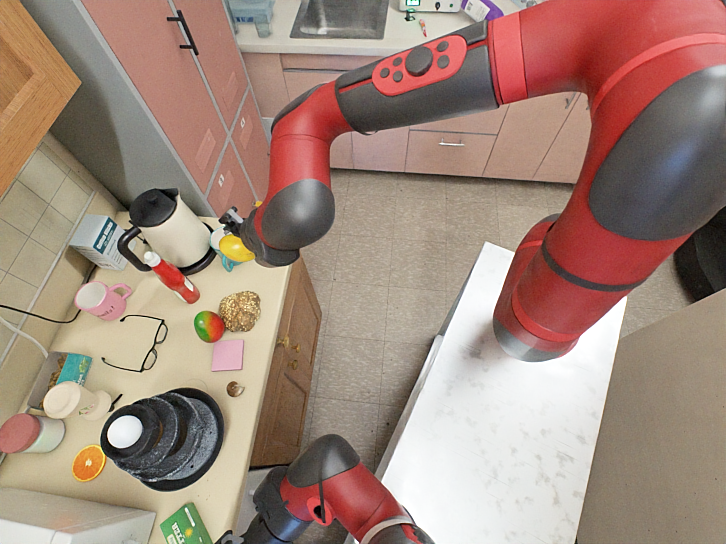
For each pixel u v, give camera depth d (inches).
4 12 21.12
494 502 29.89
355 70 17.85
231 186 52.36
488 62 14.64
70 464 32.98
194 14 39.41
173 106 37.27
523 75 14.55
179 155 39.18
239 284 41.00
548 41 13.62
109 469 32.69
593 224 12.41
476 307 37.90
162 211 35.29
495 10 59.30
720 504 32.32
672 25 10.29
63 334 38.93
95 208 42.84
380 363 71.62
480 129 74.92
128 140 36.73
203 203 45.41
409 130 77.30
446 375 34.83
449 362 35.39
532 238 25.39
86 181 42.21
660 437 40.17
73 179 40.00
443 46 15.36
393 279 79.96
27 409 35.16
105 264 41.27
